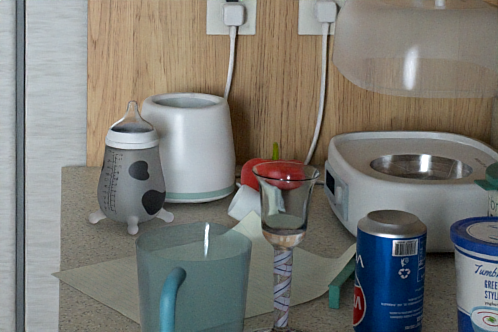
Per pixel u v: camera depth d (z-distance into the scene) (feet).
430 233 4.706
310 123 6.019
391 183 4.711
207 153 5.305
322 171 5.927
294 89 5.989
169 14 5.879
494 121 6.061
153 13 5.870
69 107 5.962
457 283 3.878
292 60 5.969
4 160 5.962
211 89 5.946
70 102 5.959
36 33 5.900
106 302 4.224
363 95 6.028
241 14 5.806
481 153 5.300
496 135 6.031
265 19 5.930
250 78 5.959
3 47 5.892
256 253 4.747
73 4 5.901
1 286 6.040
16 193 6.026
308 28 5.941
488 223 3.963
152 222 5.105
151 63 5.900
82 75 5.949
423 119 6.076
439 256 4.763
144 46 5.886
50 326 6.091
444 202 4.694
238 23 5.810
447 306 4.258
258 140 6.002
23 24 5.928
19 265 6.076
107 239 4.882
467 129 6.106
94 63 5.871
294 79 5.982
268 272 4.535
